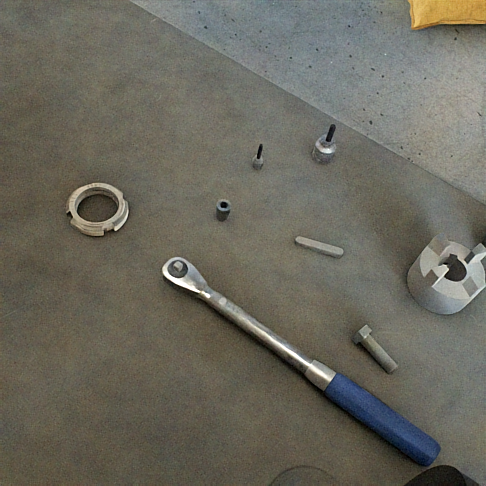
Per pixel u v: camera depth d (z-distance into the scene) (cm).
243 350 53.5
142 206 60.2
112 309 53.9
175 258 55.8
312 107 70.7
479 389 54.4
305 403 51.6
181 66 71.5
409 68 207.3
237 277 57.3
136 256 57.1
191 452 48.3
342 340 55.2
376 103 196.0
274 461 48.7
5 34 70.6
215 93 69.9
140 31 73.9
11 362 50.3
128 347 52.3
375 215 63.4
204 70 71.7
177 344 53.0
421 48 213.9
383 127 190.6
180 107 68.0
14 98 65.6
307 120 69.5
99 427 48.4
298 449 49.5
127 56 71.3
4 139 62.4
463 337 57.0
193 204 61.2
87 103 66.5
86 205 59.4
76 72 68.8
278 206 62.4
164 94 68.8
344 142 68.4
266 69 197.8
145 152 63.9
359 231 62.0
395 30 217.5
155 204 60.6
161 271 56.6
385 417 49.3
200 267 57.4
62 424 48.1
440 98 201.2
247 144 66.4
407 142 188.4
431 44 215.9
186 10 208.4
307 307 56.6
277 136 67.6
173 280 54.5
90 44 71.5
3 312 52.5
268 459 48.8
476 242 63.2
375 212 63.6
